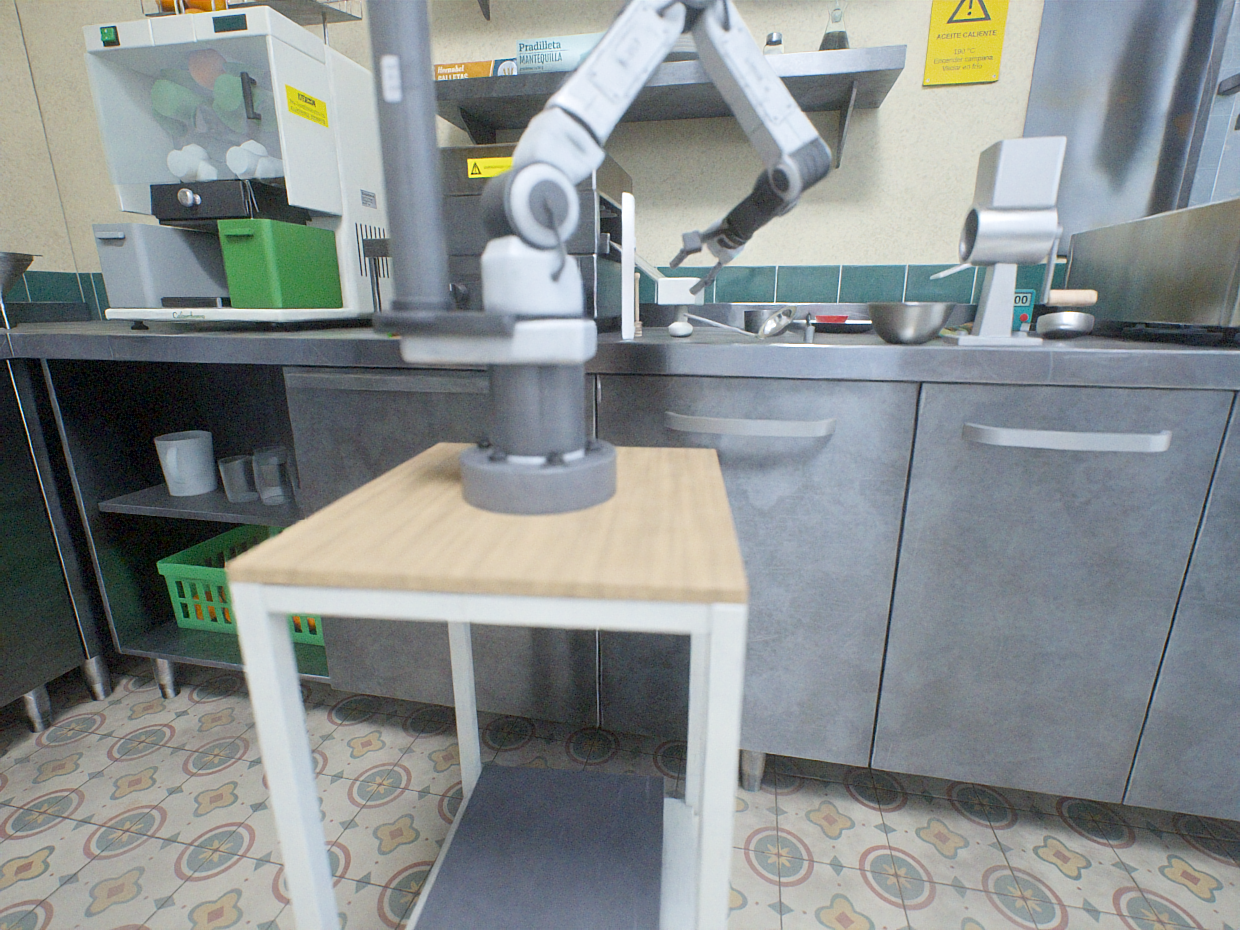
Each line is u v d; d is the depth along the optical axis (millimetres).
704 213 1469
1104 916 968
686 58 1202
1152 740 957
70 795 1201
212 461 1638
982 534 927
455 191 1106
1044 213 808
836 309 1446
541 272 559
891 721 1040
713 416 963
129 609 1437
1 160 1679
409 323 551
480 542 520
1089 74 1240
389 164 527
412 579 462
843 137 1283
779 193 690
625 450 846
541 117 570
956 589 957
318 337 1049
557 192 555
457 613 468
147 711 1449
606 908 723
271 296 1196
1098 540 895
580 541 522
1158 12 1193
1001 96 1288
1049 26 1233
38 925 949
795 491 968
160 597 1512
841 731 1065
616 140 1466
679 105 1317
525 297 562
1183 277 901
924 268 1401
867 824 1140
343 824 1137
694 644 915
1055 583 924
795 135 652
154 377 1465
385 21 496
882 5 1288
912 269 1407
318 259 1300
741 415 954
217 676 1586
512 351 566
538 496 579
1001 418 878
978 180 860
